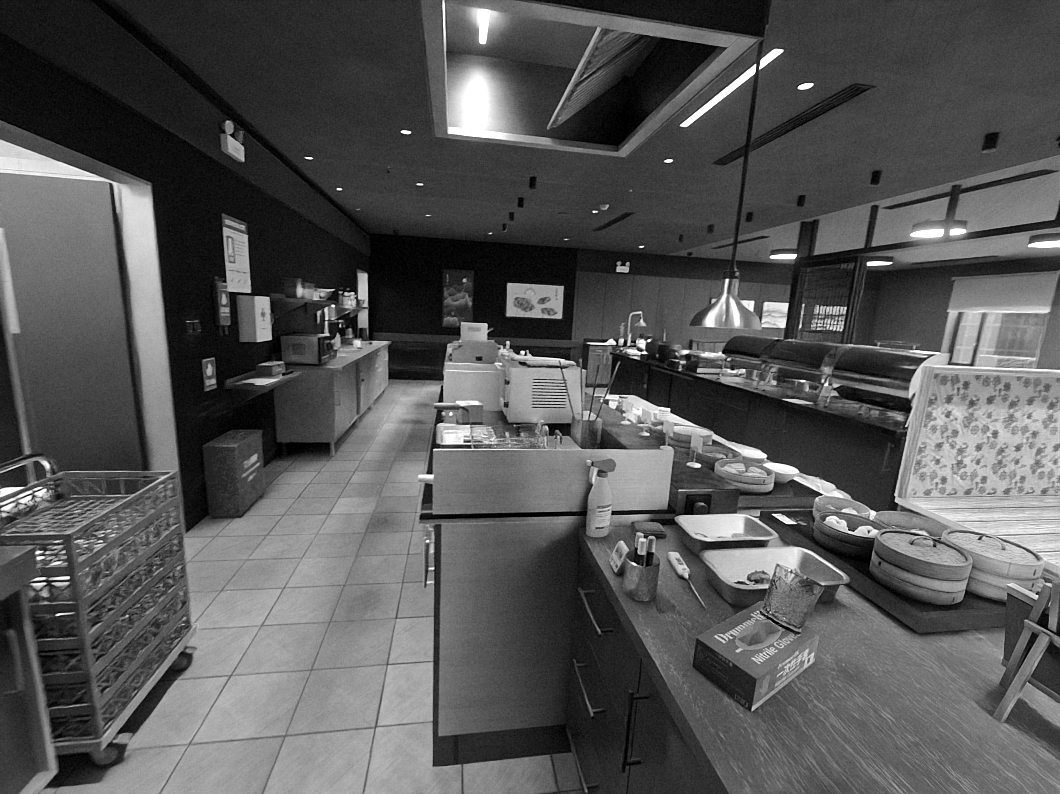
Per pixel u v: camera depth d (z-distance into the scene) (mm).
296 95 3141
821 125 3198
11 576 1136
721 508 1522
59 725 1462
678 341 10446
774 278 10507
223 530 3050
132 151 2429
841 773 692
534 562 1456
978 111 2885
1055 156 3535
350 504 3542
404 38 2409
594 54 1532
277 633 2133
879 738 755
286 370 4381
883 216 5667
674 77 1800
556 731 1596
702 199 5299
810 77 2589
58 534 1287
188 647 1893
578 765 1293
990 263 8730
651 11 1233
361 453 4762
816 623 1039
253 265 3915
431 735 1663
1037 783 692
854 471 3186
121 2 2228
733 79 2651
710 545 1290
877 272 10879
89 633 1371
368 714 1735
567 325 9979
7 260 2481
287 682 1862
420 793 1462
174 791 1433
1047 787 686
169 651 1771
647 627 997
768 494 1689
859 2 1975
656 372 6363
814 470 3536
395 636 2152
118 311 2613
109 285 2581
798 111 3006
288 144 4137
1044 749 750
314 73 2826
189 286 2974
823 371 3655
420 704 1790
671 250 9328
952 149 3500
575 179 4766
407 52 2540
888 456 2940
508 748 1579
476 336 7352
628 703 937
